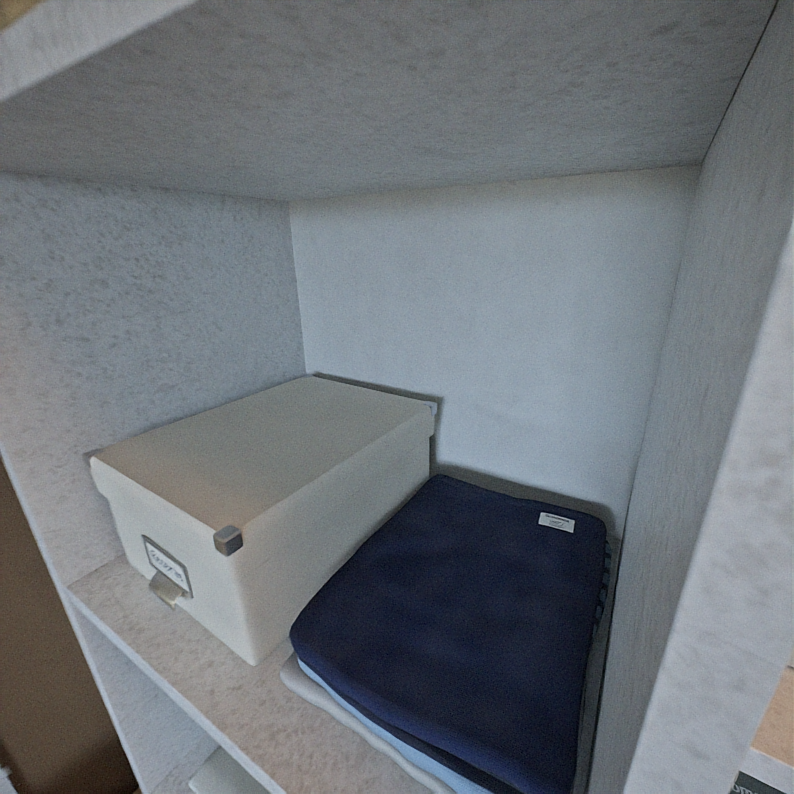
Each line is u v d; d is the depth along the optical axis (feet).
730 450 0.219
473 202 1.358
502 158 0.932
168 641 1.096
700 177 0.964
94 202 1.176
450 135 0.728
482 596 1.049
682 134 0.741
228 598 0.951
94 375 1.250
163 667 1.029
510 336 1.435
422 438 1.516
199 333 1.520
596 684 0.977
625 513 1.416
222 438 1.294
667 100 0.561
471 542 1.238
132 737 1.564
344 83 0.488
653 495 0.575
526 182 1.256
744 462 0.217
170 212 1.360
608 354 1.286
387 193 1.511
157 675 1.016
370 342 1.772
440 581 1.095
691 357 0.449
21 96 0.517
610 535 1.470
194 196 1.419
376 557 1.193
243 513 0.930
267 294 1.757
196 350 1.521
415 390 1.725
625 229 1.160
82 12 0.392
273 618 1.030
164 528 1.013
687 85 0.507
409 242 1.526
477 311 1.470
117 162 0.925
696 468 0.291
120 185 1.224
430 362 1.642
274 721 0.909
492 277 1.403
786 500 0.213
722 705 0.265
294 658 1.010
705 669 0.264
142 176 1.111
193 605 1.112
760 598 0.234
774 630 0.235
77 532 1.283
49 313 1.131
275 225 1.732
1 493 2.561
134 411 1.368
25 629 2.792
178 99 0.534
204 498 0.987
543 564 1.149
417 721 0.779
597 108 0.591
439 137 0.741
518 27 0.366
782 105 0.244
